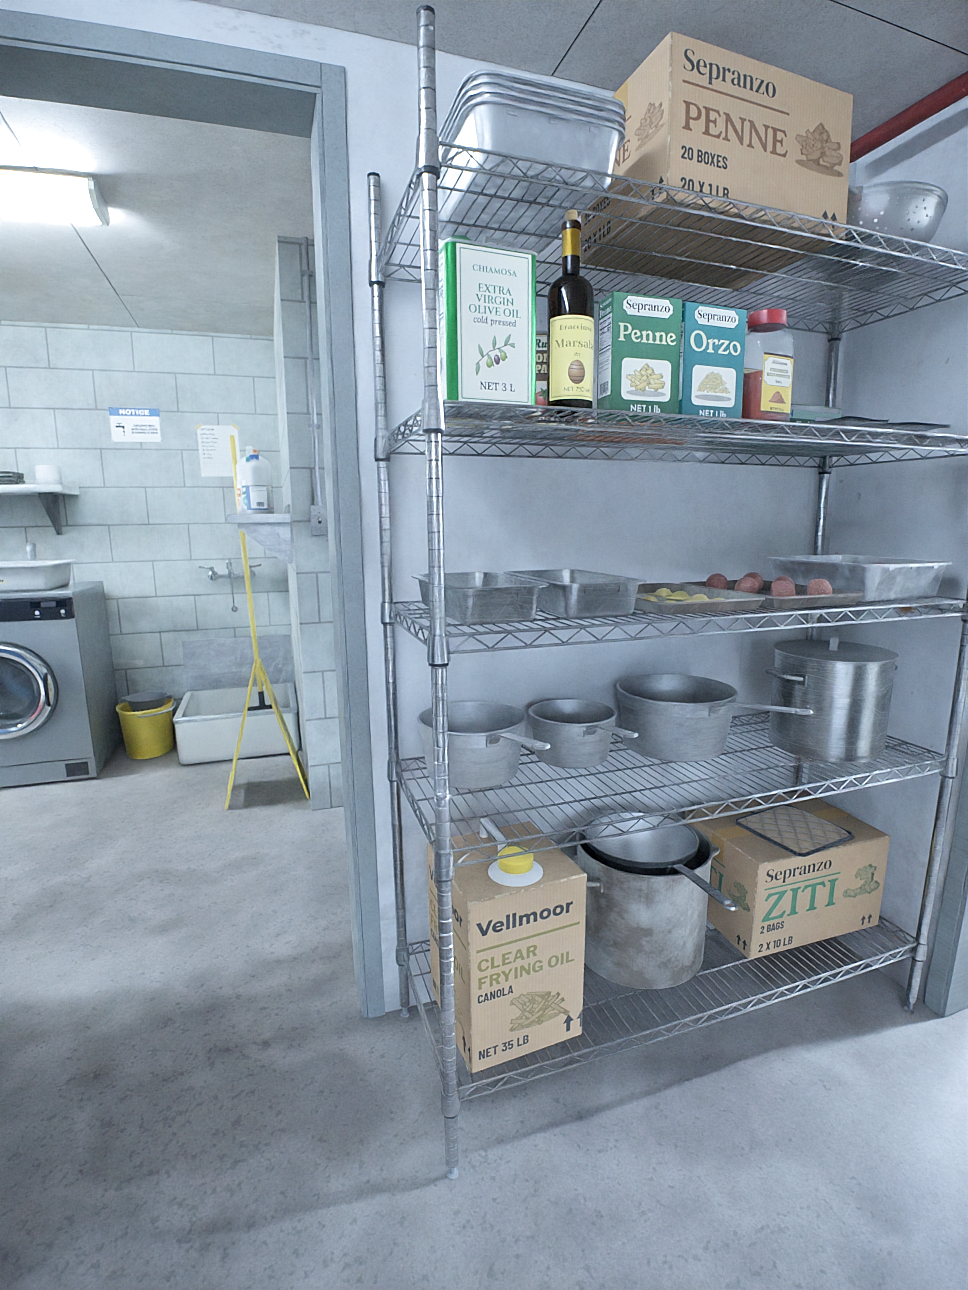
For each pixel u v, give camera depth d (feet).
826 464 5.478
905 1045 4.715
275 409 11.784
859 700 4.429
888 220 3.890
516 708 4.571
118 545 11.338
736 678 5.720
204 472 11.581
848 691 4.427
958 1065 4.509
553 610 3.719
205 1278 3.230
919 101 4.218
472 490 4.610
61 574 10.009
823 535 5.613
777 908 4.769
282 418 9.403
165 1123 4.140
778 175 3.470
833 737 4.513
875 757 4.561
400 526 4.488
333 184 3.924
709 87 3.227
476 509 4.646
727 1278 3.221
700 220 3.499
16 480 10.110
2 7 3.237
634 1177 3.786
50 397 10.580
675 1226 3.495
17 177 5.745
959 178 4.399
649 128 3.334
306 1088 4.436
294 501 8.056
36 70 3.485
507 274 3.086
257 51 3.651
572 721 4.998
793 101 3.421
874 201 3.856
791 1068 4.551
